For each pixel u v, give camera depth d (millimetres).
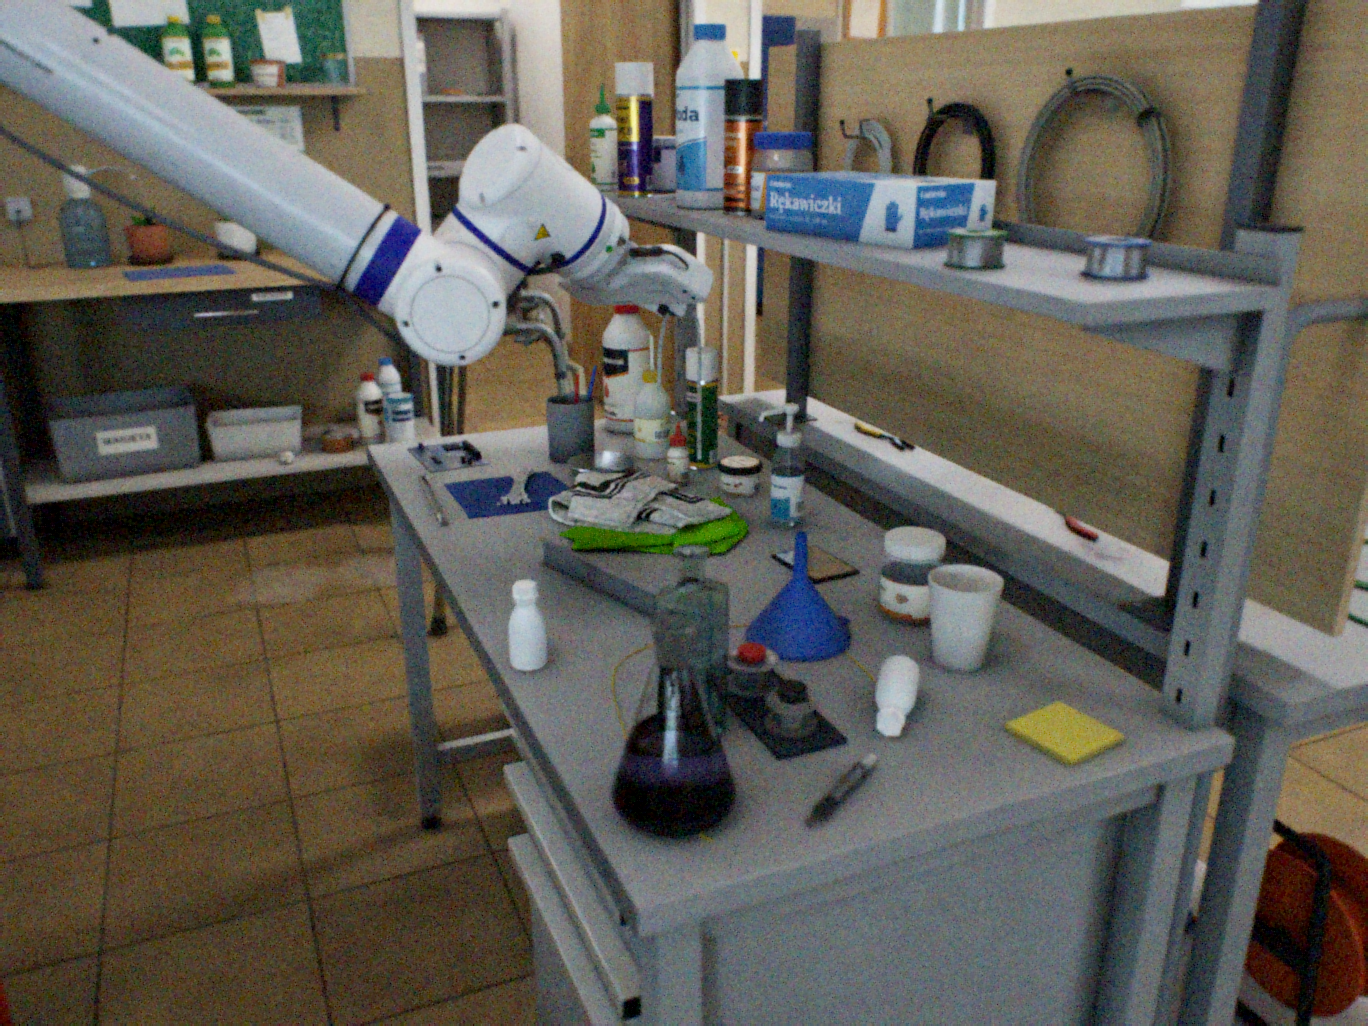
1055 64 1357
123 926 1923
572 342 5418
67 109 955
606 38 4598
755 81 1427
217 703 2635
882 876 973
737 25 4134
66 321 3579
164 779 2340
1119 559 1412
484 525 1588
